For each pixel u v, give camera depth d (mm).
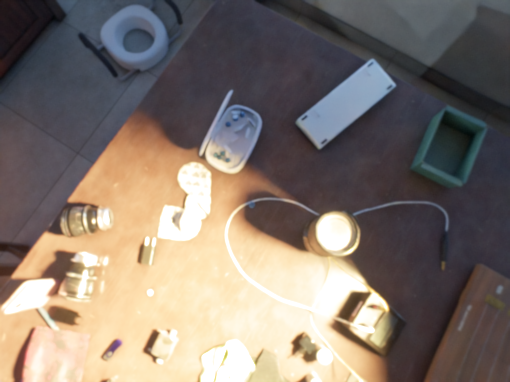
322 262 946
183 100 1058
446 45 1766
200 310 921
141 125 1041
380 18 1851
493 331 874
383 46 1995
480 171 998
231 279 938
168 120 1043
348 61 1081
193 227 956
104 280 941
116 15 2056
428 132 1000
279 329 909
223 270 944
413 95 1054
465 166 957
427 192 986
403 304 920
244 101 1055
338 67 1077
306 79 1069
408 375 881
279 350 898
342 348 897
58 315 903
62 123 2000
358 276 937
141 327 913
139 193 994
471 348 865
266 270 942
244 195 989
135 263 950
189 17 2149
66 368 887
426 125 1032
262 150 1019
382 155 1012
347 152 1015
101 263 951
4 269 1325
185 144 1026
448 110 967
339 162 1009
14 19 1876
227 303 925
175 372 888
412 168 991
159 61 2083
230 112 1029
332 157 1012
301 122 997
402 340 900
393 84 1033
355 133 1028
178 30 2130
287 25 1112
